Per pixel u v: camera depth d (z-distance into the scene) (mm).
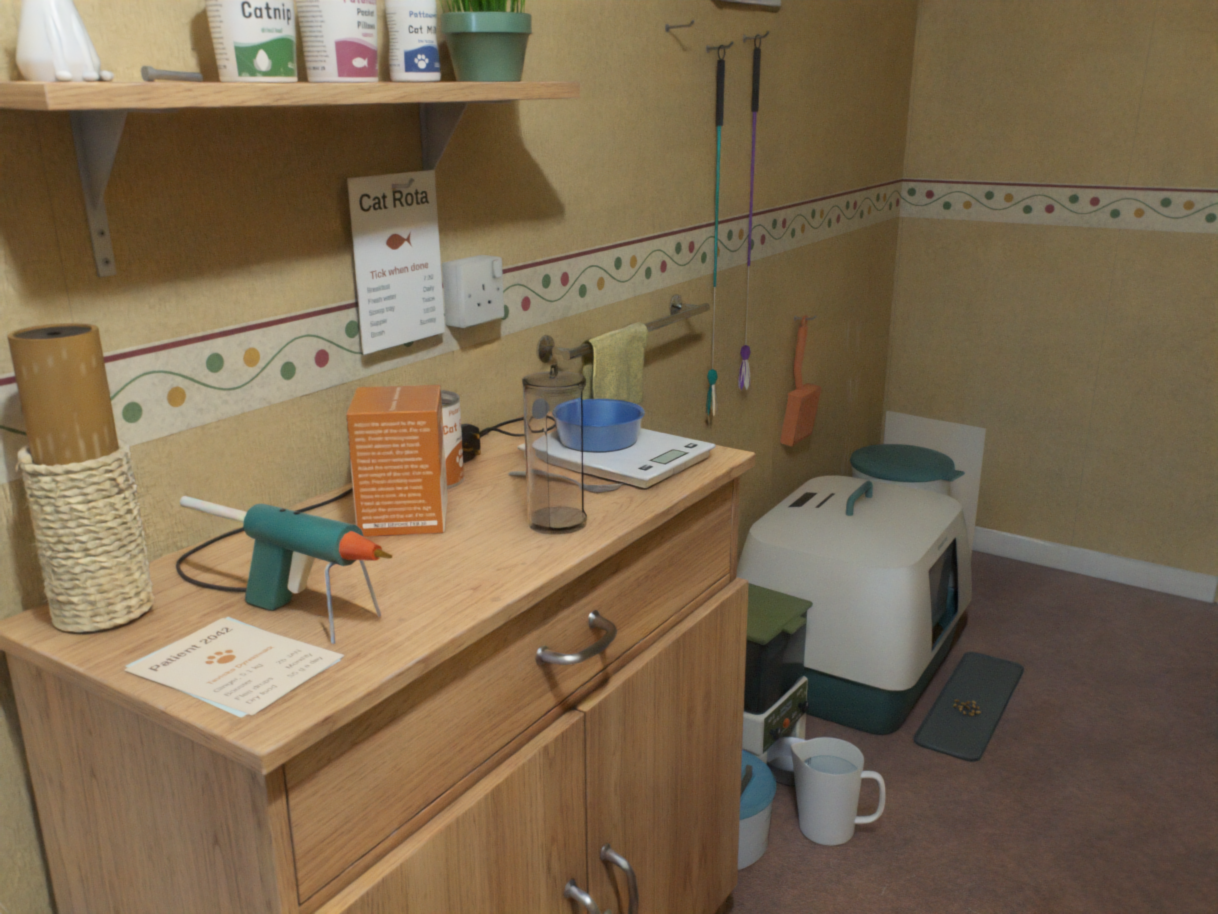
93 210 1039
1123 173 2594
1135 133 2558
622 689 1257
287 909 890
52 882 1116
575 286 1723
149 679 916
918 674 2144
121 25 1036
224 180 1156
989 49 2679
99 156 1013
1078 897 1771
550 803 1168
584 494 1314
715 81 1975
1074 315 2740
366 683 906
